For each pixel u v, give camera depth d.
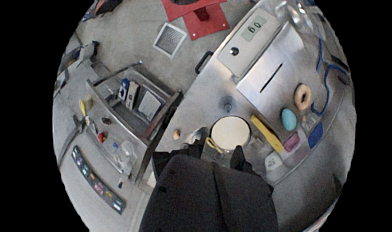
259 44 0.268
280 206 0.402
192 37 1.060
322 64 0.251
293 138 0.486
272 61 0.265
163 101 1.162
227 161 0.610
